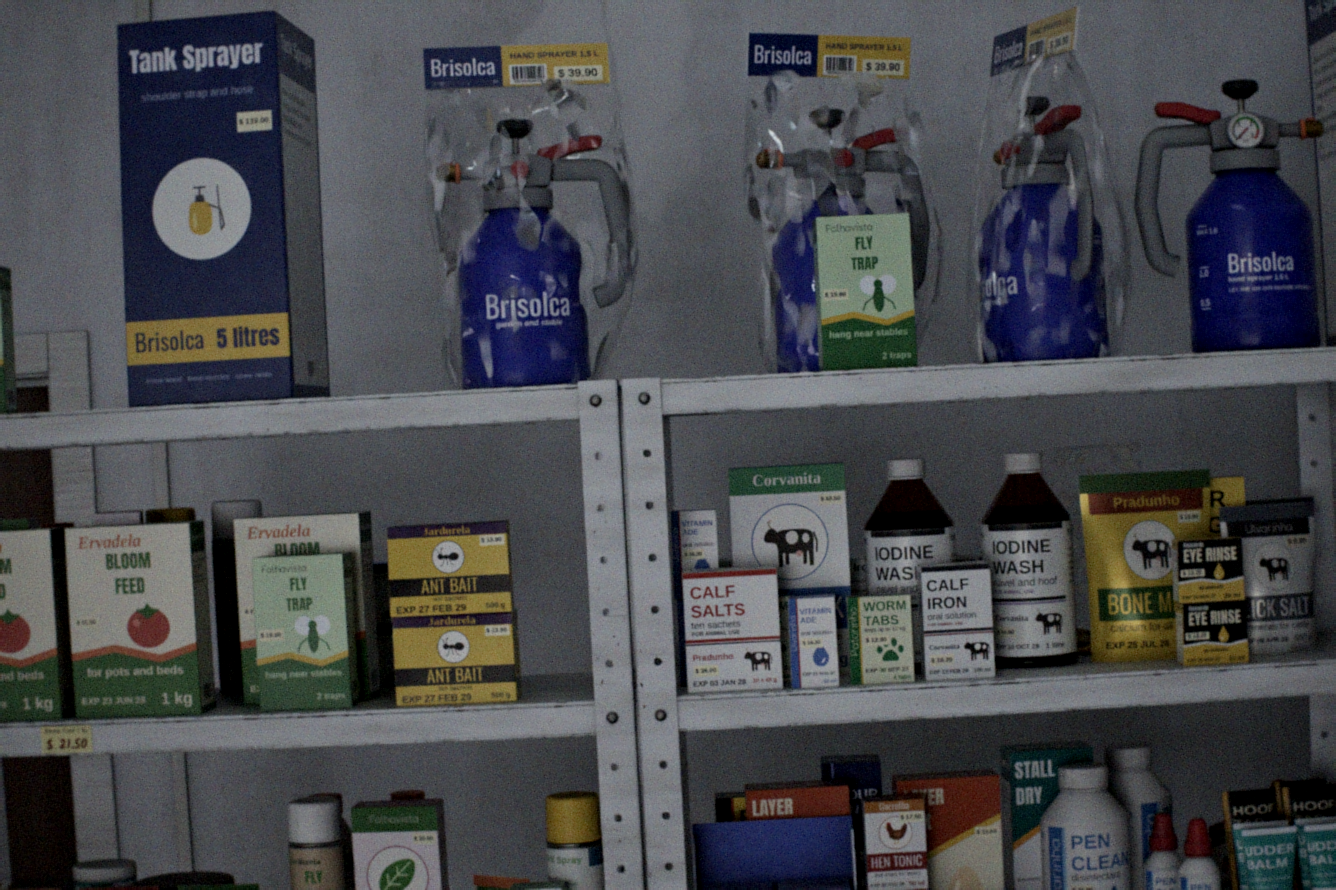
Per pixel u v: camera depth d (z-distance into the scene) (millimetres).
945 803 2476
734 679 2382
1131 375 2354
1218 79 3819
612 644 2355
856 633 2380
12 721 2375
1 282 2410
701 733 3826
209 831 3831
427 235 3827
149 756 3831
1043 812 2536
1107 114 3820
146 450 3830
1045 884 2457
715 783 3826
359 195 3827
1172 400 3820
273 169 2390
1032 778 2534
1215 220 2404
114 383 3831
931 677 2379
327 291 3828
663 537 2354
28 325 3831
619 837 2355
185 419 2360
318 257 2551
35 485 3940
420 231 3827
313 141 2551
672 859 2355
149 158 2397
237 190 2393
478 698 2383
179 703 2382
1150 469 3820
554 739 3827
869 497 3823
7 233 3831
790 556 2488
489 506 3827
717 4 3823
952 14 3821
